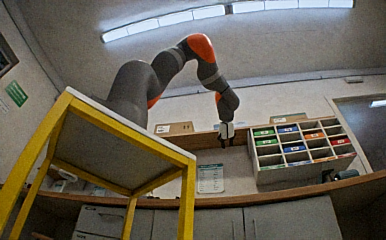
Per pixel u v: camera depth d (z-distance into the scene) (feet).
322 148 3.943
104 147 1.623
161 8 6.049
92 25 6.462
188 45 3.178
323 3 5.128
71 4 5.784
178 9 6.063
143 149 1.462
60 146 1.684
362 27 5.559
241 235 2.228
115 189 2.144
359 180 2.138
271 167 3.973
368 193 2.479
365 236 2.830
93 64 7.759
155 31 6.687
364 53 6.328
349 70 6.893
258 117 6.279
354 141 4.625
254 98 6.969
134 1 5.856
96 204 3.028
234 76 7.946
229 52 7.166
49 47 7.063
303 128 4.783
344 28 5.771
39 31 6.467
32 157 0.823
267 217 2.308
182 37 6.833
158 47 7.166
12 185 0.683
